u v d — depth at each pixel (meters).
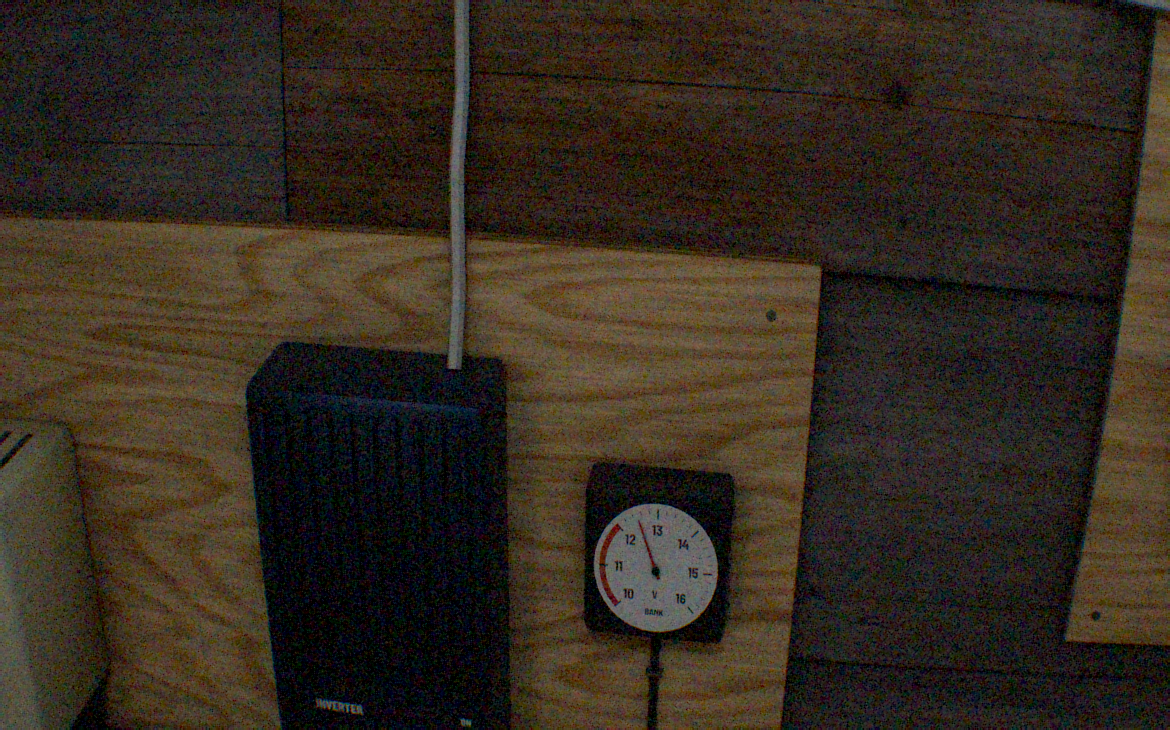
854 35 0.720
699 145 0.755
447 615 0.786
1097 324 0.758
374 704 0.827
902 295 0.773
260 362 0.831
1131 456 0.759
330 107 0.782
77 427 0.874
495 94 0.764
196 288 0.819
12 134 0.821
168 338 0.836
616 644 0.863
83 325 0.843
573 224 0.783
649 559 0.797
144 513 0.889
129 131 0.807
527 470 0.827
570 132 0.765
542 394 0.807
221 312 0.822
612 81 0.751
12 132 0.821
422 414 0.746
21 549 0.801
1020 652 0.839
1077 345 0.764
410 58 0.765
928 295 0.770
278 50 0.775
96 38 0.790
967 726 0.872
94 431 0.872
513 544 0.848
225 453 0.860
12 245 0.831
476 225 0.792
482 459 0.752
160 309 0.829
